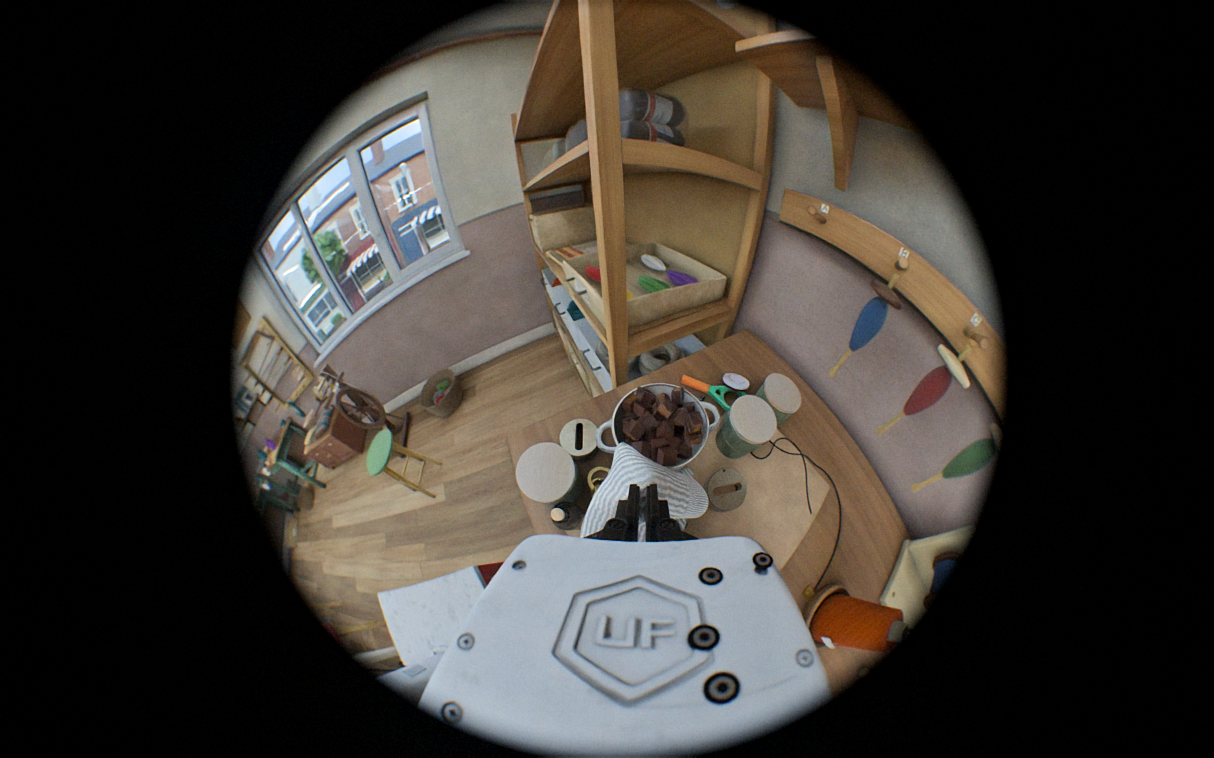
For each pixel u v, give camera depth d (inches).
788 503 9.65
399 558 20.33
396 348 41.89
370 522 23.26
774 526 8.89
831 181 5.85
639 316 18.25
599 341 34.62
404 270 33.31
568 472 9.48
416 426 48.08
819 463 11.00
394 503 30.35
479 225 36.71
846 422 12.56
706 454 12.96
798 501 9.52
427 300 40.89
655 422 11.95
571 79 7.18
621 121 8.87
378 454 23.34
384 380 43.87
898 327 5.95
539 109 12.88
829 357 13.40
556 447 10.35
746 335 20.85
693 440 11.41
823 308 12.49
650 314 18.69
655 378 17.58
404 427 45.38
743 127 7.91
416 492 34.43
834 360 12.93
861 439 10.81
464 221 33.74
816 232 9.14
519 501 37.27
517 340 66.56
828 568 5.44
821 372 14.70
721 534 9.37
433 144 15.92
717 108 7.90
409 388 52.42
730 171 9.07
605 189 8.14
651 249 28.50
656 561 2.07
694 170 8.59
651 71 6.18
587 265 26.19
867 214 4.85
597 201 8.88
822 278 11.41
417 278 34.64
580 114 17.28
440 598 5.98
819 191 7.33
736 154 10.68
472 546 28.81
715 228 18.70
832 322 12.06
